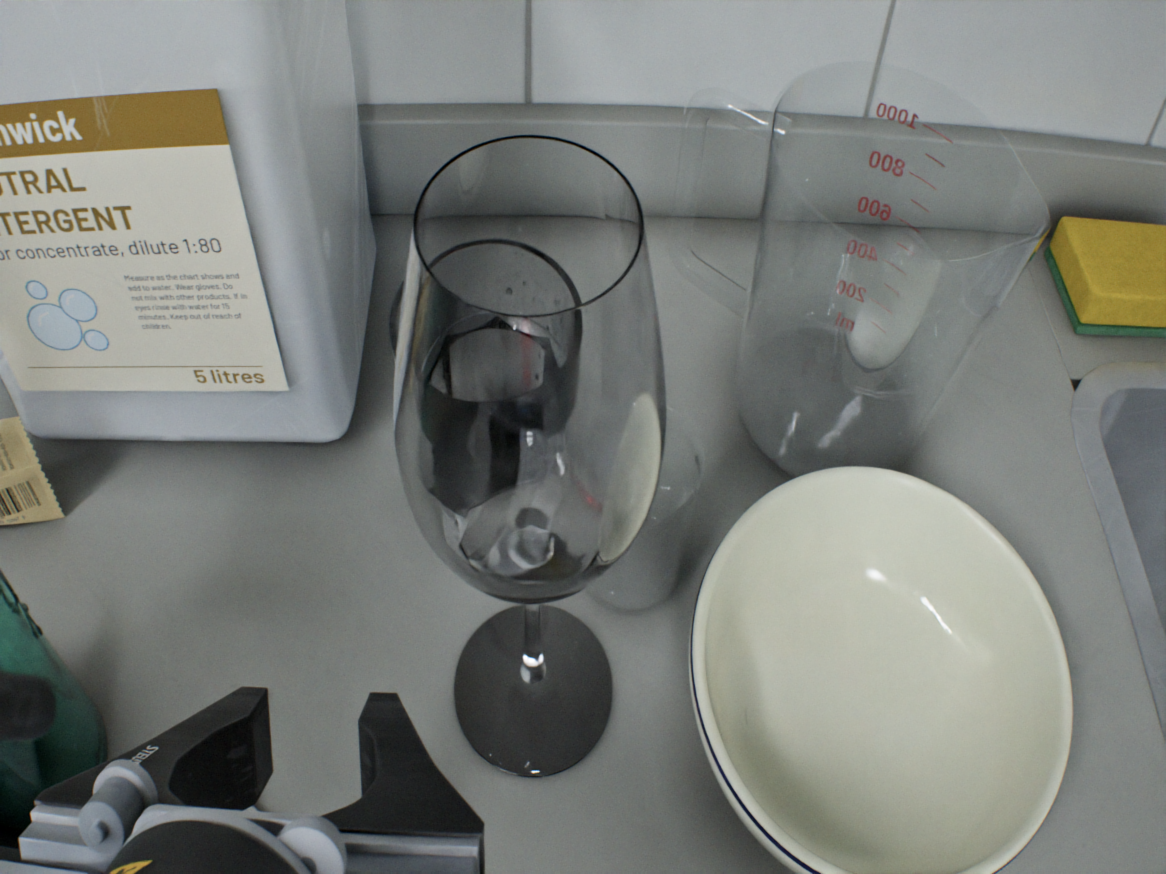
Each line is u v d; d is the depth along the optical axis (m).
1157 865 0.362
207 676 0.404
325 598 0.428
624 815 0.378
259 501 0.454
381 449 0.473
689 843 0.372
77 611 0.417
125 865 0.170
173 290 0.383
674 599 0.433
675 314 0.528
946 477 0.473
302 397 0.440
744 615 0.405
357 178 0.466
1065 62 0.508
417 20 0.495
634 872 0.366
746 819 0.325
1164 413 0.525
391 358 0.505
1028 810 0.325
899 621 0.414
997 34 0.498
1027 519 0.460
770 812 0.363
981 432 0.490
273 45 0.319
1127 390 0.511
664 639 0.422
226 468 0.464
